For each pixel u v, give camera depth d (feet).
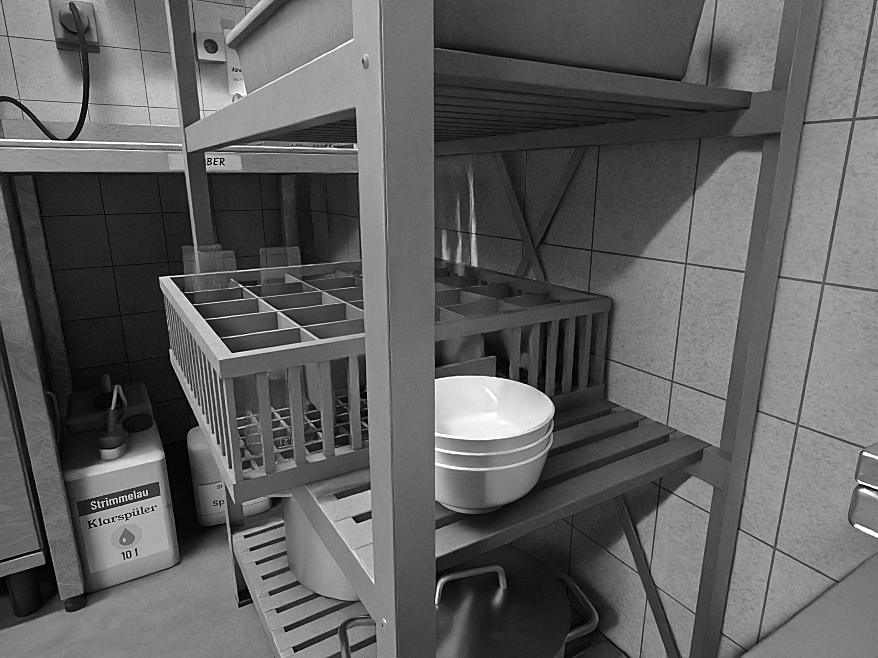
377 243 1.071
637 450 2.102
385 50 0.963
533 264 2.852
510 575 2.406
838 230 1.702
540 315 2.219
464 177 3.354
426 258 1.100
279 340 2.033
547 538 3.151
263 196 5.947
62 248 5.111
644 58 1.513
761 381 1.972
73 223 5.113
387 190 1.023
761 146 1.861
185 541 4.380
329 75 1.181
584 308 2.344
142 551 3.940
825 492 1.840
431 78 1.020
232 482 1.707
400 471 1.184
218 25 5.370
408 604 1.282
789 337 1.869
